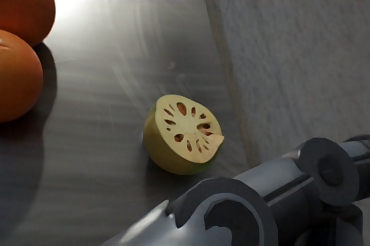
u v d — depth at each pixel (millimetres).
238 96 588
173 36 428
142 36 413
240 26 577
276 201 77
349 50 363
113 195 317
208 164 308
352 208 107
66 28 386
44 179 305
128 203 317
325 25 395
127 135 348
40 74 296
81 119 341
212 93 405
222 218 68
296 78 444
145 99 374
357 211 105
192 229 65
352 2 358
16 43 280
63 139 327
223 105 402
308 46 422
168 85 392
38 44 366
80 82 360
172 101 329
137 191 325
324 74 398
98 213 305
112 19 411
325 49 396
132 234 65
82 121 341
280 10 473
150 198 326
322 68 401
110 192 317
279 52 477
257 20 528
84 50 379
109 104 358
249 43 551
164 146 290
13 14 298
